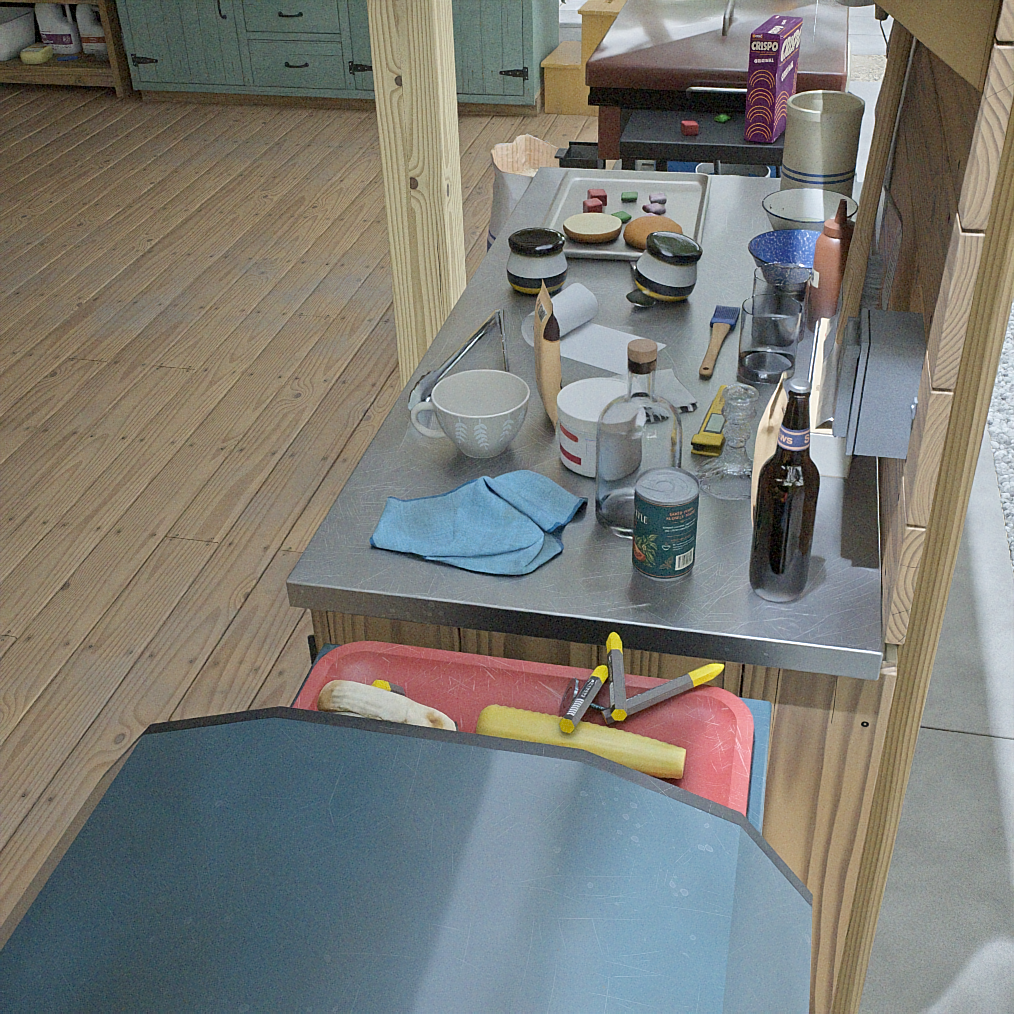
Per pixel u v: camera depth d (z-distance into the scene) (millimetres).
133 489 3138
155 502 3087
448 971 640
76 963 667
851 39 6596
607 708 1116
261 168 5148
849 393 1166
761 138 2528
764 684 1266
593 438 1430
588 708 1136
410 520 1399
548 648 1305
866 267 1423
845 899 1417
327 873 694
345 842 712
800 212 2074
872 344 1124
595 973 650
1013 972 1923
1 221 4725
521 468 1487
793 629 1226
